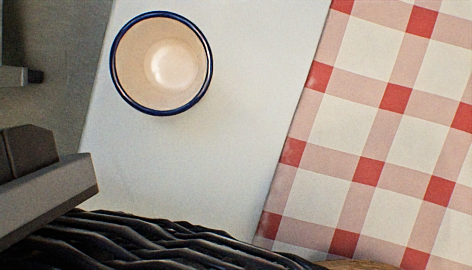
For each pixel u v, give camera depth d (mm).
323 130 297
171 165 297
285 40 291
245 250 93
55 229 81
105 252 81
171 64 285
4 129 66
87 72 999
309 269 98
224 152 298
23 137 68
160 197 299
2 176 63
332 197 303
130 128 293
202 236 95
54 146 75
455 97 299
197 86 254
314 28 291
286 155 299
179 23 232
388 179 304
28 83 994
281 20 289
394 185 304
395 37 292
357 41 291
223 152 298
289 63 293
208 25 287
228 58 291
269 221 303
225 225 304
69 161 74
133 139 294
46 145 73
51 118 1006
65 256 69
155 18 230
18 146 67
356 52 292
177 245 87
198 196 301
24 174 67
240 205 303
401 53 294
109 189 297
